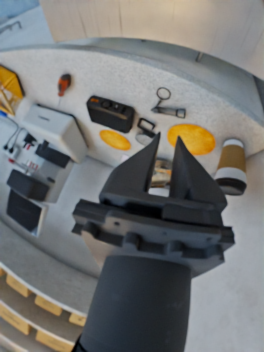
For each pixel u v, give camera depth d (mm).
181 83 186
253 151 244
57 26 116
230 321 116
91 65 201
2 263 292
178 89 199
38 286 316
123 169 75
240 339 74
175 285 51
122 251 60
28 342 200
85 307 334
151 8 86
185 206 60
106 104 269
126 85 228
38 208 394
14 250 422
